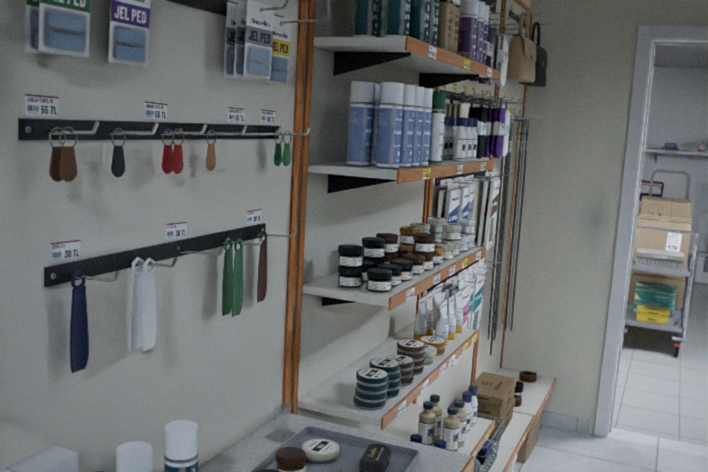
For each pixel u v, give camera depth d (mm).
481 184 3144
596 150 3706
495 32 2955
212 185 1330
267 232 1531
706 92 8339
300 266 1668
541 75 3543
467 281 2739
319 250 1767
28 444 997
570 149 3758
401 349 1947
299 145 1598
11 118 912
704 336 5948
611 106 3651
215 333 1394
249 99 1410
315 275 1762
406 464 1472
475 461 2653
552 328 3907
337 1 1704
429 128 1803
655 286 5758
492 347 3738
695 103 8401
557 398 3940
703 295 7533
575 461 3552
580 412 3898
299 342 1706
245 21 1291
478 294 3051
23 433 986
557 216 3826
